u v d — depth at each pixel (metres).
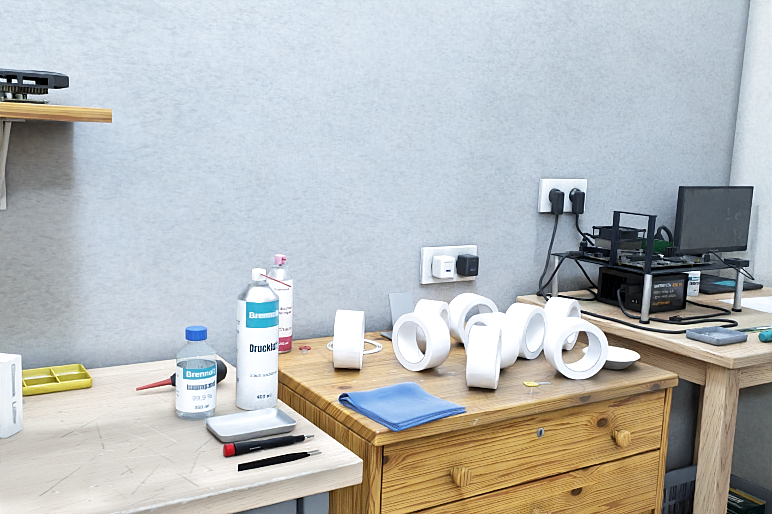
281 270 1.516
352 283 1.707
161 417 1.198
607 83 2.027
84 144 1.375
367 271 1.723
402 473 1.200
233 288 1.562
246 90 1.515
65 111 1.091
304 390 1.348
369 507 1.176
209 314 1.543
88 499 0.928
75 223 1.386
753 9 2.271
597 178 2.060
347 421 1.221
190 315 1.523
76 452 1.059
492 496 1.308
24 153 1.327
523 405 1.299
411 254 1.779
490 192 1.875
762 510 2.017
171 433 1.136
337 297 1.692
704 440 1.548
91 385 1.321
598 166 2.055
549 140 1.950
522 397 1.328
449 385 1.377
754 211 2.293
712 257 2.367
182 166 1.471
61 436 1.112
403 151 1.727
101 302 1.430
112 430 1.140
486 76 1.817
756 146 2.279
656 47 2.102
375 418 1.192
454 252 1.830
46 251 1.368
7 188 1.321
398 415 1.194
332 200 1.651
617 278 1.957
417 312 1.461
